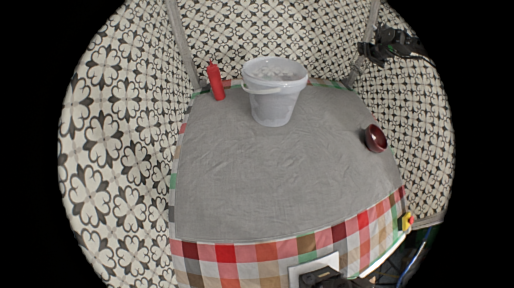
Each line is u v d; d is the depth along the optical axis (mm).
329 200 321
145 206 220
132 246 123
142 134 245
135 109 209
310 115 477
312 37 402
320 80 626
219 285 209
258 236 288
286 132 438
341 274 114
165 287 133
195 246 269
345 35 337
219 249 269
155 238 213
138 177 218
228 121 470
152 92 272
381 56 162
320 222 294
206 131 452
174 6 158
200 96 563
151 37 175
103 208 86
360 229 261
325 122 460
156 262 169
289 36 413
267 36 416
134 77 177
